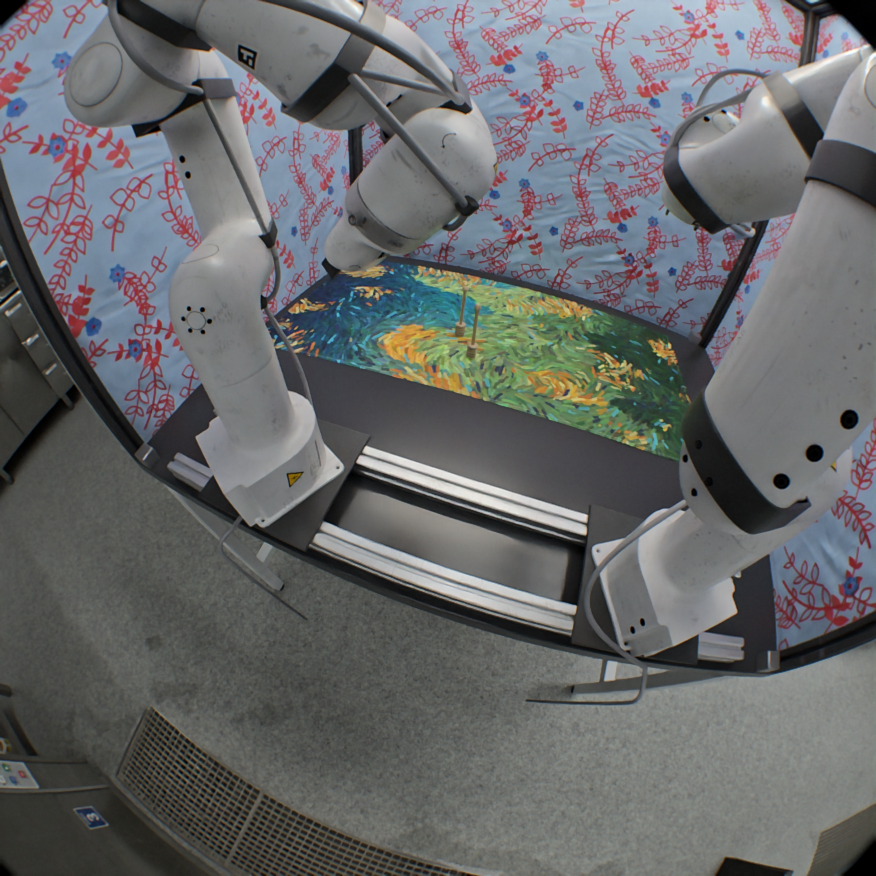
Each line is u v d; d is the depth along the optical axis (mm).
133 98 86
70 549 1001
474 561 398
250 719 769
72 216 222
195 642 895
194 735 694
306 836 547
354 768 715
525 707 847
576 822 580
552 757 737
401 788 683
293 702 826
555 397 582
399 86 139
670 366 683
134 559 1040
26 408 1154
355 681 890
